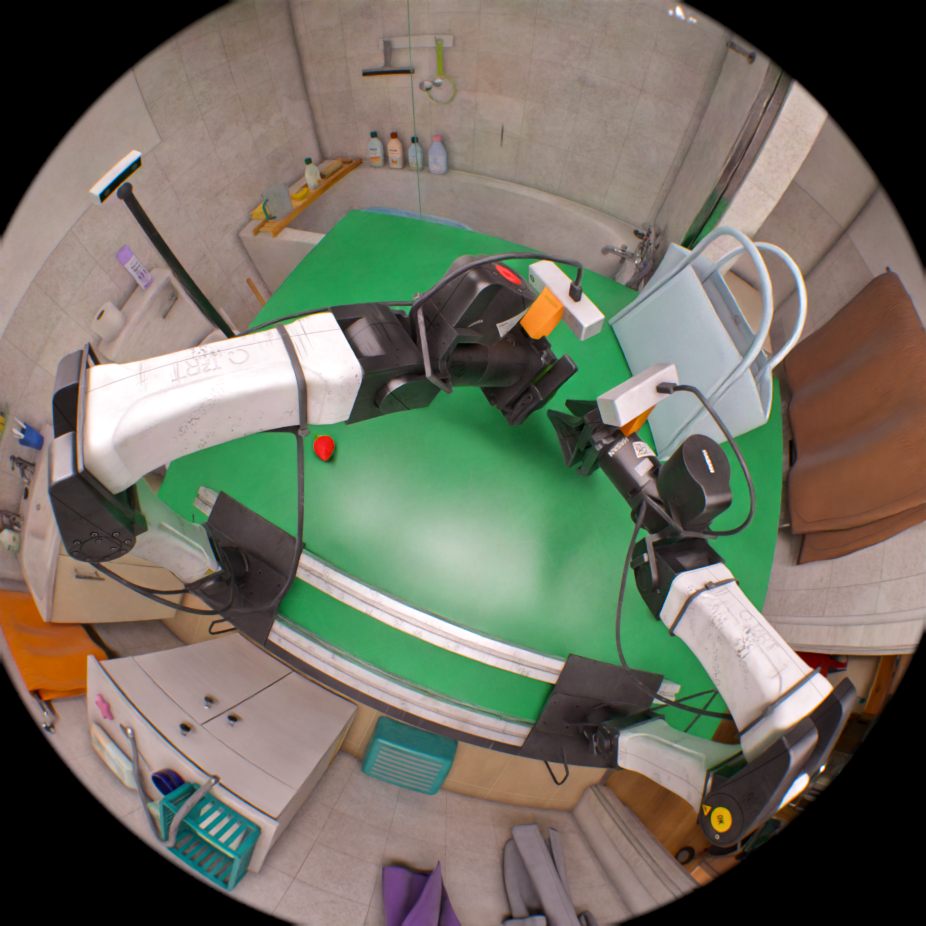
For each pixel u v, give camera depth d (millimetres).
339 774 840
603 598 514
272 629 459
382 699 426
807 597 546
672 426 526
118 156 373
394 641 492
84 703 327
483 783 974
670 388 256
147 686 459
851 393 444
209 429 169
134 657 515
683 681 455
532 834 573
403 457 585
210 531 373
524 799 935
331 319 216
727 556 528
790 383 750
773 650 136
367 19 489
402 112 990
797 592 597
